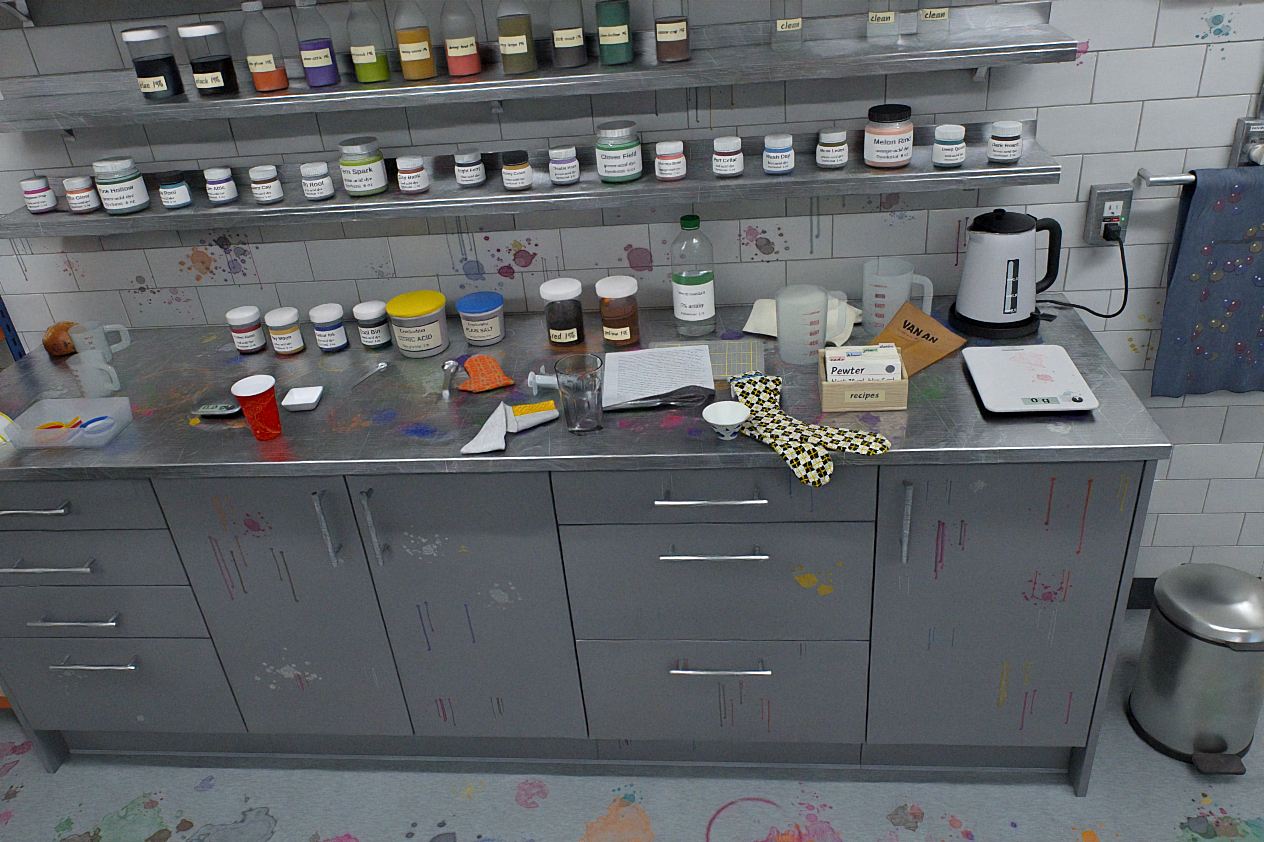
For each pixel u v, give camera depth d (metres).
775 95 2.008
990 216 1.965
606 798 2.187
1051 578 1.810
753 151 2.064
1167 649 2.065
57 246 2.340
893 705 2.007
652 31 1.965
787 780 2.188
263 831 2.187
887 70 1.774
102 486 1.920
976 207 2.084
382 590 1.985
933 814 2.081
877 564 1.833
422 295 2.157
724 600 1.912
